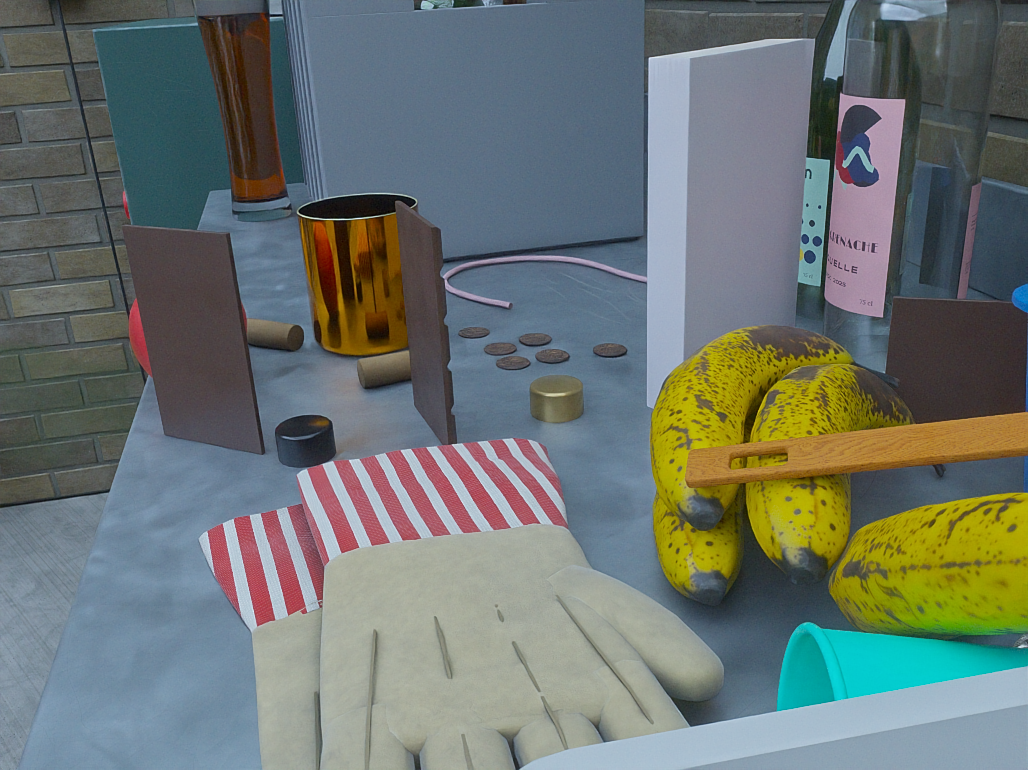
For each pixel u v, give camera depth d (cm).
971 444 30.3
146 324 51.3
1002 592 21.2
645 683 29.3
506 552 36.4
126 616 38.2
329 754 27.2
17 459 224.5
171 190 129.9
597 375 59.0
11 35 193.2
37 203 205.8
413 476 42.8
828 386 37.6
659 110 47.7
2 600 191.6
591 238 87.4
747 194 52.8
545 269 81.5
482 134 81.4
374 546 37.5
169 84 125.1
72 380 221.1
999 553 21.2
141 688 34.1
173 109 126.3
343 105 77.7
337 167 79.4
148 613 38.3
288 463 49.6
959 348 48.1
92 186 206.7
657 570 39.3
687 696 30.1
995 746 17.6
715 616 36.3
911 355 49.0
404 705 28.9
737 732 17.0
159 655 35.8
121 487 48.4
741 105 50.2
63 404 222.2
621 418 53.1
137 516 45.6
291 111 129.6
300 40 84.1
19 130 200.0
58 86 198.3
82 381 221.0
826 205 62.8
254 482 48.2
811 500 31.9
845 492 33.0
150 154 127.6
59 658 35.9
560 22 79.8
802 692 27.2
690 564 35.5
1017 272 66.0
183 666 35.1
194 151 128.7
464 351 64.1
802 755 16.8
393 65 77.6
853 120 50.4
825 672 26.8
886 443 31.6
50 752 31.4
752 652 34.3
